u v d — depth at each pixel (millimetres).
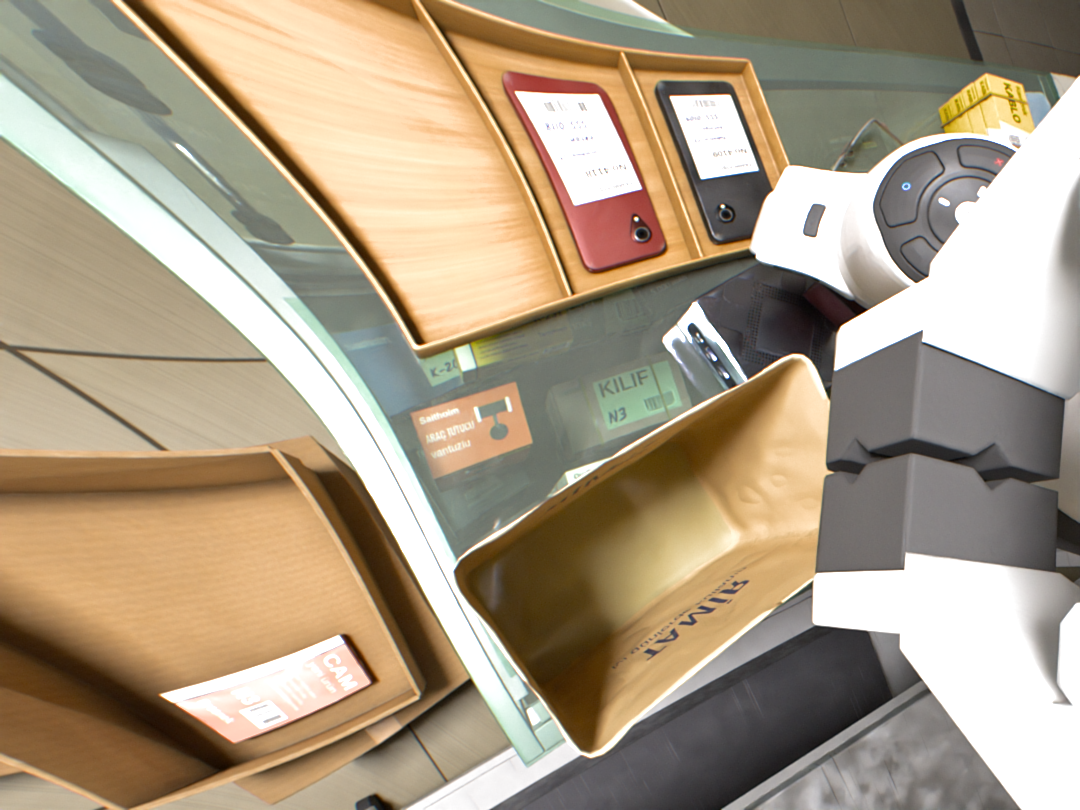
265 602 669
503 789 969
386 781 968
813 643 1289
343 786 919
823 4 1418
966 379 53
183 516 629
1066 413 300
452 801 903
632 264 438
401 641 719
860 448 58
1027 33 1975
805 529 441
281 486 671
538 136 365
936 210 218
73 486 583
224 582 647
